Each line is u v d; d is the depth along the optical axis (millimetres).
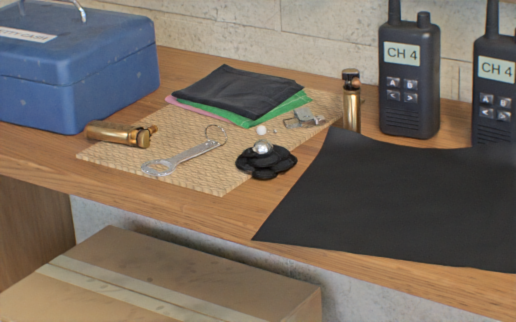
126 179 1083
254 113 1174
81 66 1168
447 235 947
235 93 1222
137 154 1124
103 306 1369
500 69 1037
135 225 1607
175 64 1366
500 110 1053
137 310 1356
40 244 1635
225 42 1376
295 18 1300
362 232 960
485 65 1045
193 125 1182
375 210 995
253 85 1241
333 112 1192
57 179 1114
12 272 1600
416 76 1095
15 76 1188
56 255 1667
